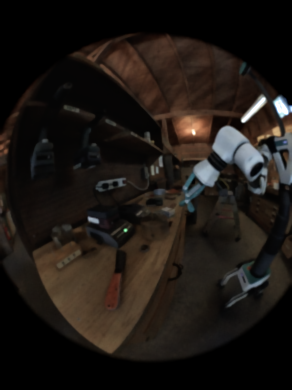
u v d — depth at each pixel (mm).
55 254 173
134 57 507
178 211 554
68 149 346
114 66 668
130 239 336
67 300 79
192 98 1643
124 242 311
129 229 351
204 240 1485
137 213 452
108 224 306
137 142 632
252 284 266
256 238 1056
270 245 276
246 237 1202
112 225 323
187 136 3624
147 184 1221
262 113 775
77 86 187
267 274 231
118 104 482
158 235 321
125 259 241
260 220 1280
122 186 779
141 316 90
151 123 858
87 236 348
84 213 463
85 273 174
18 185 133
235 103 1192
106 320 68
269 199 1106
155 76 1082
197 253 1235
